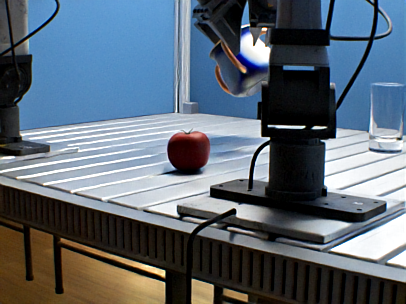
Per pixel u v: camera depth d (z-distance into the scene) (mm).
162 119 1638
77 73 1534
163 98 1756
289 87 754
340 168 1042
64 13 1484
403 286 555
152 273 2284
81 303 2553
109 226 782
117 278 2844
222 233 701
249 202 778
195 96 1775
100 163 1064
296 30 742
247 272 661
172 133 1402
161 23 1720
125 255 830
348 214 700
